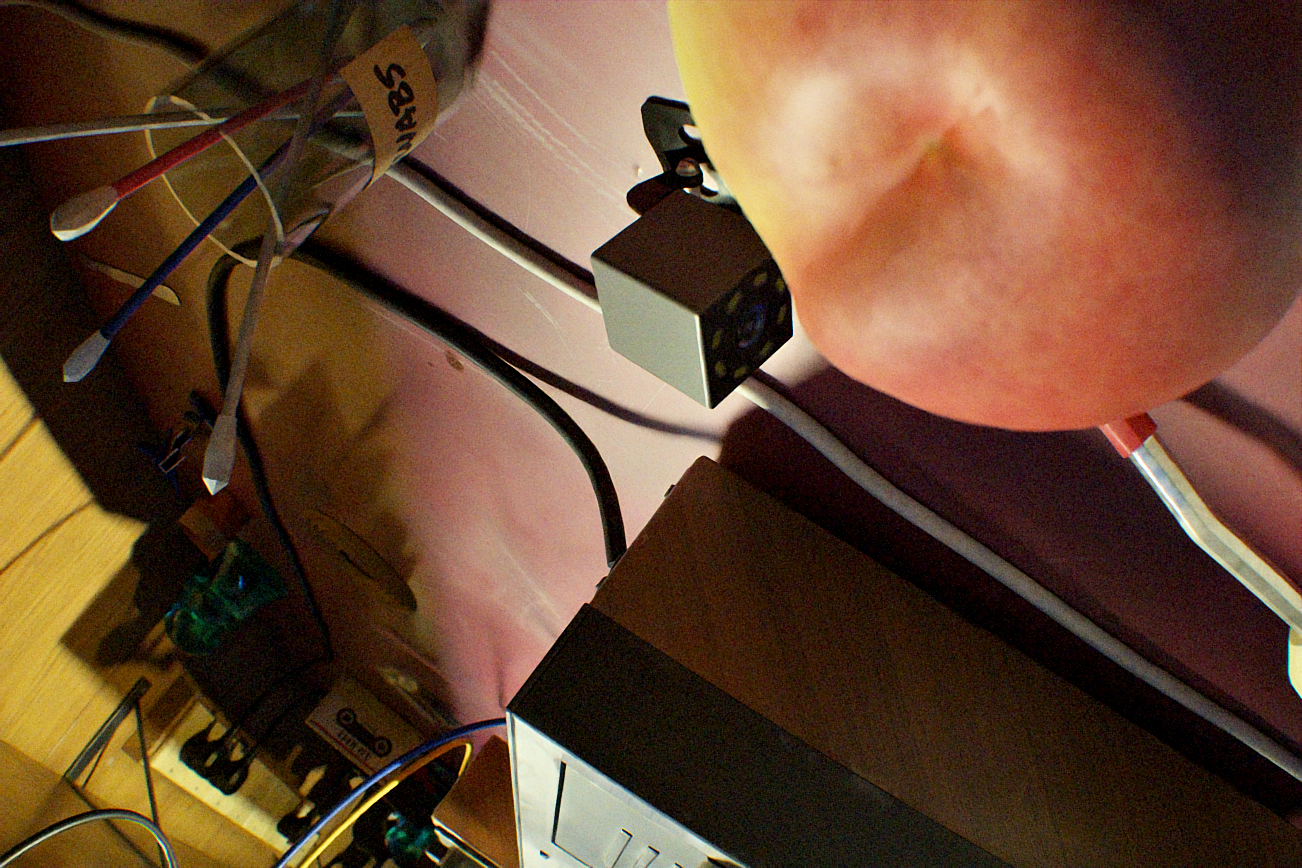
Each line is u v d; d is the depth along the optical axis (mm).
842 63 81
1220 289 78
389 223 288
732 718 229
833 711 233
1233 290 79
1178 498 165
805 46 82
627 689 230
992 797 225
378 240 299
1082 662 248
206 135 170
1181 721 239
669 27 179
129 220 416
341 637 813
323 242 320
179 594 843
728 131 98
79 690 755
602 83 199
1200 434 173
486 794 615
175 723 890
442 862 648
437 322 308
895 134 85
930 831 219
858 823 219
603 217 232
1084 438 193
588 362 281
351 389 398
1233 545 162
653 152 207
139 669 834
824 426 242
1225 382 161
